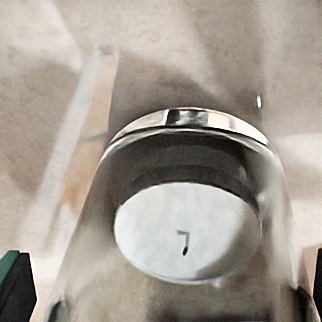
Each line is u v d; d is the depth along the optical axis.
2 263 0.098
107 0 0.117
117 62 0.127
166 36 0.122
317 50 0.120
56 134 0.143
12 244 0.176
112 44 0.124
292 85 0.127
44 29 0.123
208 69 0.127
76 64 0.129
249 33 0.119
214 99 0.132
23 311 0.097
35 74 0.131
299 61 0.123
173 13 0.118
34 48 0.127
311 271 0.172
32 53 0.128
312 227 0.159
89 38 0.124
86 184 0.155
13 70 0.131
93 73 0.130
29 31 0.124
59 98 0.136
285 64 0.124
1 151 0.149
